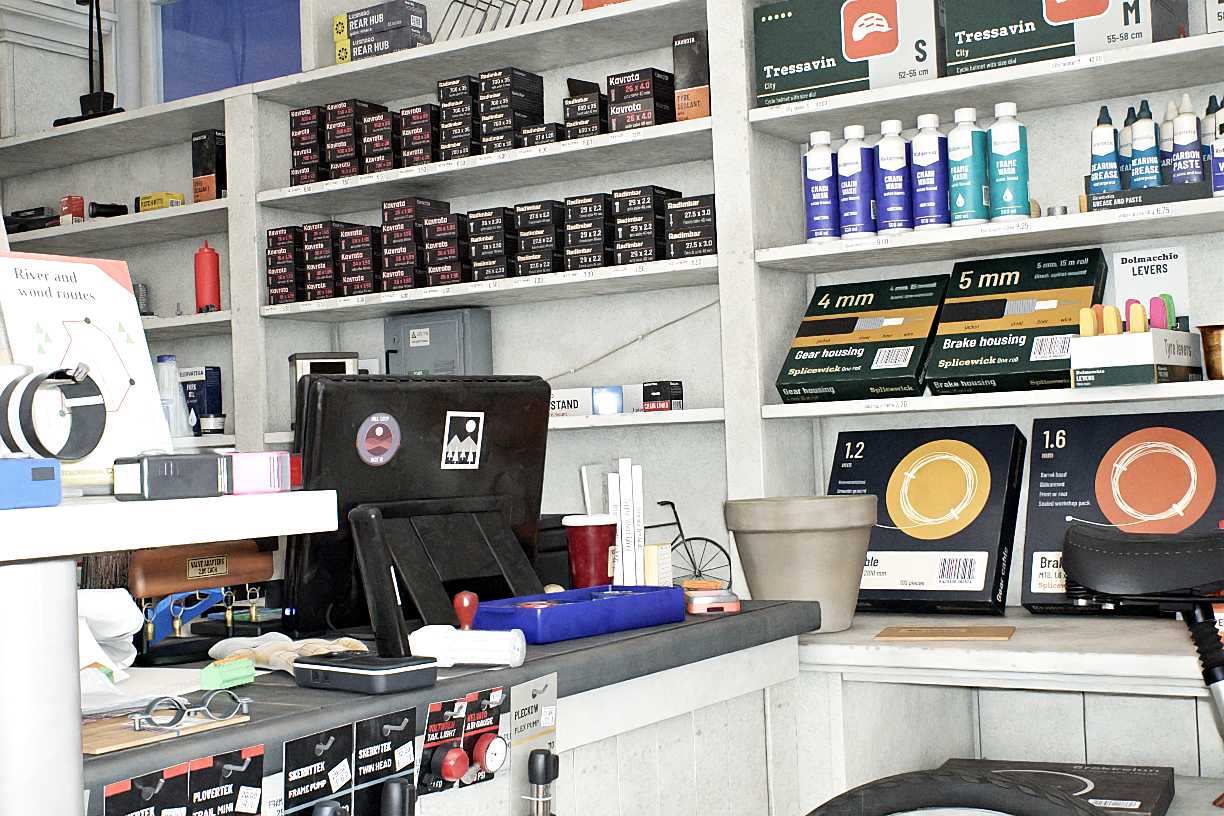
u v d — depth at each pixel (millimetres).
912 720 2648
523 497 2404
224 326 3690
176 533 900
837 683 2425
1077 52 2540
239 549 2101
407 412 2232
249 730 1442
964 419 2899
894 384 2740
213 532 924
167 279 4024
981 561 2687
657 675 2062
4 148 3972
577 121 3054
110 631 1912
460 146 3206
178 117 3706
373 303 3305
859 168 2739
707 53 2907
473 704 1681
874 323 2860
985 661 2269
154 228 3802
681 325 3219
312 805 1464
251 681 1741
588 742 1921
